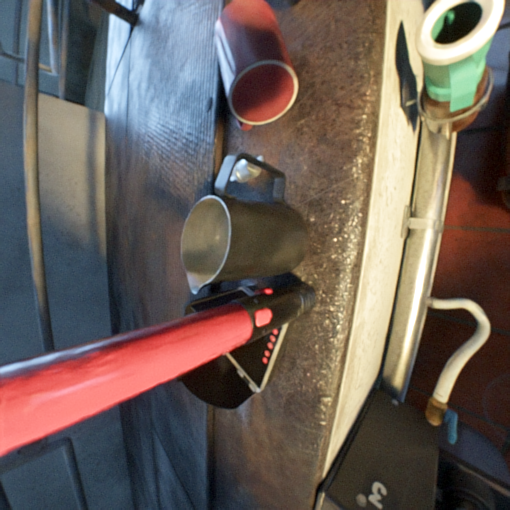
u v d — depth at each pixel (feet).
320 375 0.746
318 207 0.718
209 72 1.066
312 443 0.788
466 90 0.535
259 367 0.864
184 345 0.376
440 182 1.134
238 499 1.214
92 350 0.295
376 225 0.745
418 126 1.253
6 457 3.376
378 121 0.612
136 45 2.126
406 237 1.314
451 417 1.040
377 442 1.008
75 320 4.067
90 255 4.122
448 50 0.503
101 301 4.387
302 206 0.765
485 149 1.889
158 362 0.337
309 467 0.805
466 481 0.936
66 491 4.190
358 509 0.724
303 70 0.720
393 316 1.609
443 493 0.966
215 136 1.059
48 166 3.420
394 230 1.042
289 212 0.709
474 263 2.017
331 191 0.679
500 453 1.829
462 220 2.070
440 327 2.250
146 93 1.868
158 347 0.346
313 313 0.756
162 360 0.342
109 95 3.454
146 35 1.860
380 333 1.235
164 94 1.537
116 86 2.970
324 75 0.664
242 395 0.843
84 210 3.932
